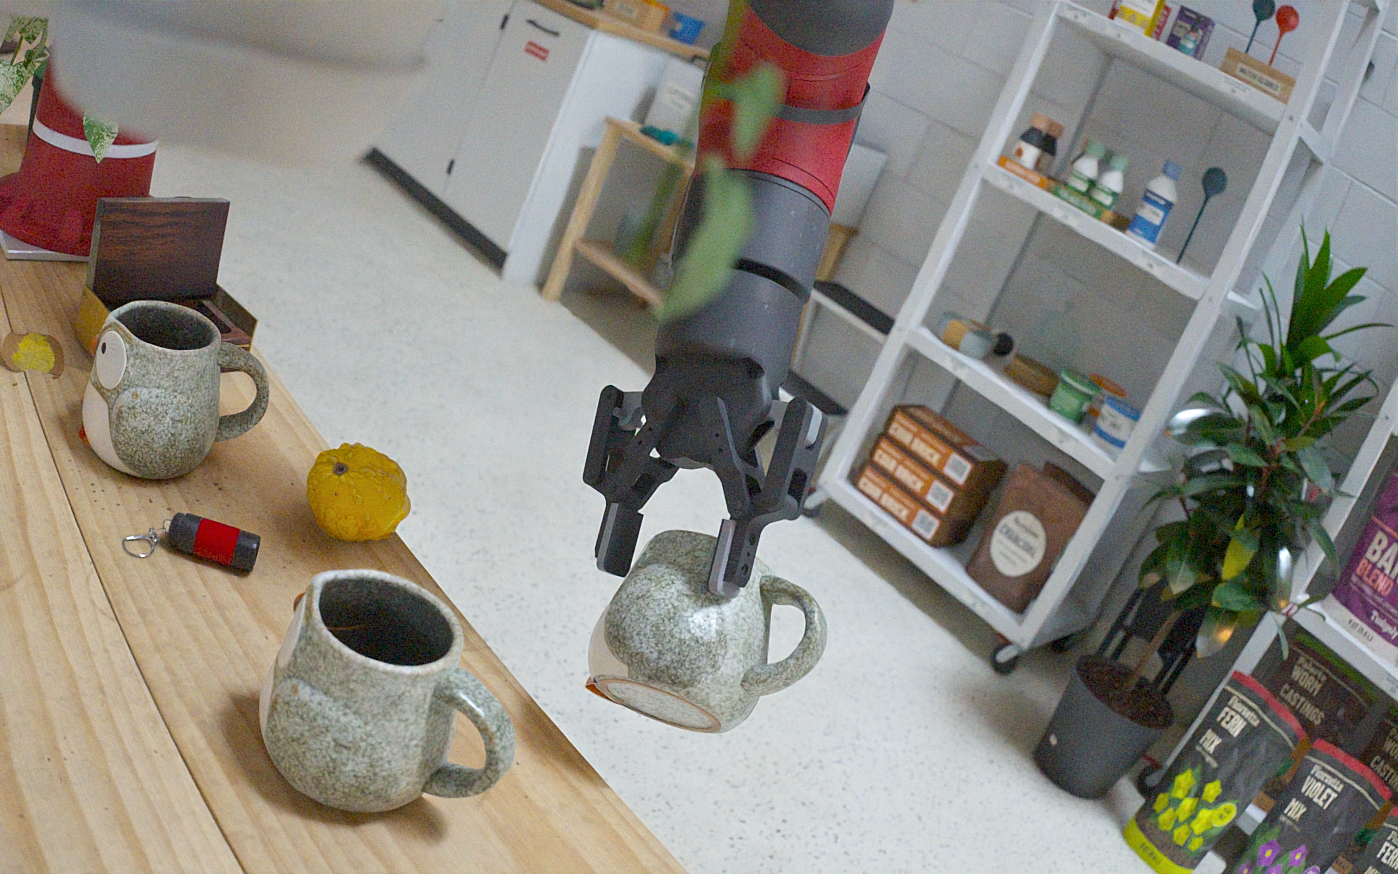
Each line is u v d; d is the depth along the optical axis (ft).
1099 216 7.806
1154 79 8.874
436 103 12.852
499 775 1.613
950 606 9.150
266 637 1.921
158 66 0.518
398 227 12.320
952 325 8.686
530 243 11.998
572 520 8.006
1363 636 6.404
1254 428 6.512
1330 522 6.535
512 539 7.452
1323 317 7.260
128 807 1.425
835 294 10.263
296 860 1.500
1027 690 8.319
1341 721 6.625
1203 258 8.657
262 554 2.133
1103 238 7.721
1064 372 8.156
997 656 8.373
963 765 7.045
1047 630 8.331
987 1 9.988
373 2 0.558
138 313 2.197
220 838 1.466
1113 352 9.262
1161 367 8.953
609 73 11.412
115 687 1.628
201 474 2.279
